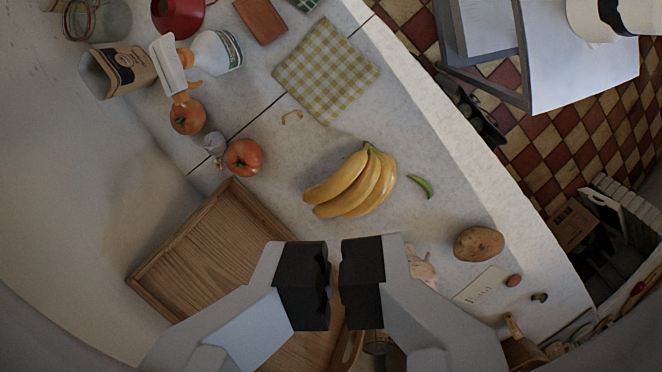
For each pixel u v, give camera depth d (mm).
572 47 464
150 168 525
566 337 388
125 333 221
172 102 584
